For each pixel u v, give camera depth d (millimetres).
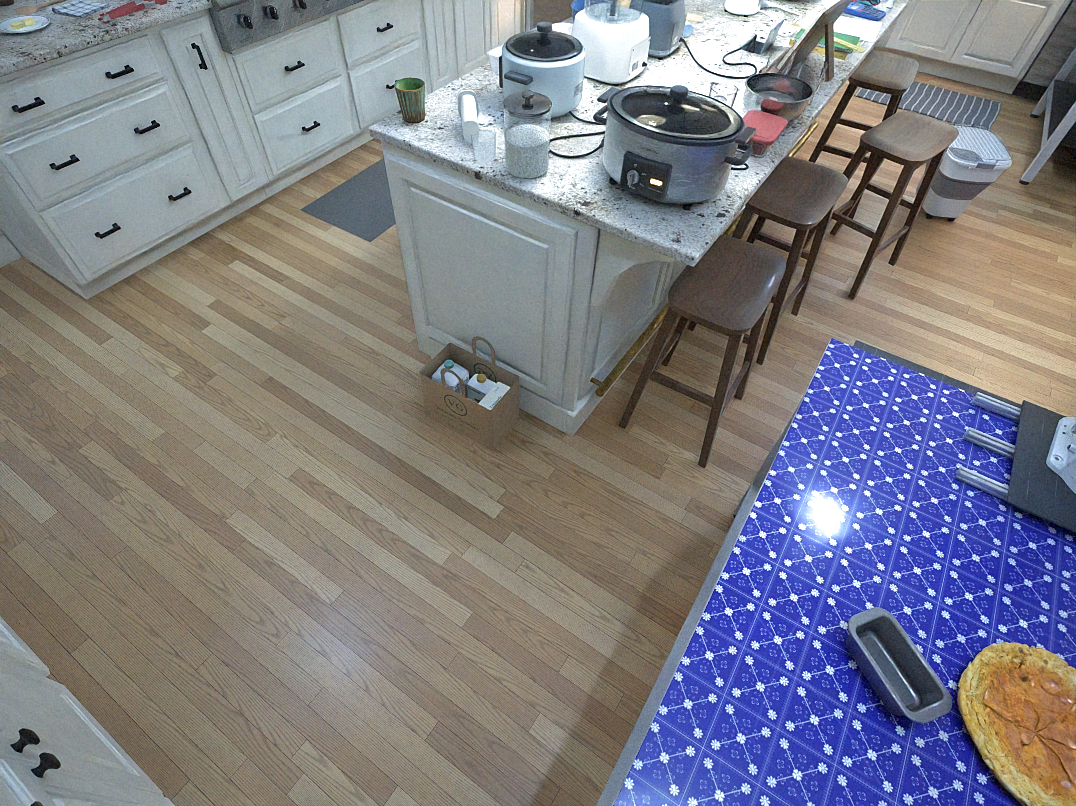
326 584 1811
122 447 2106
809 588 1005
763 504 1105
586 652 1705
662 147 1373
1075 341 2570
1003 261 2916
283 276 2711
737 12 2352
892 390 1291
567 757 1539
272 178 2988
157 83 2353
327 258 2801
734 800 813
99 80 2177
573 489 2043
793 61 1956
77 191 2285
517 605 1785
